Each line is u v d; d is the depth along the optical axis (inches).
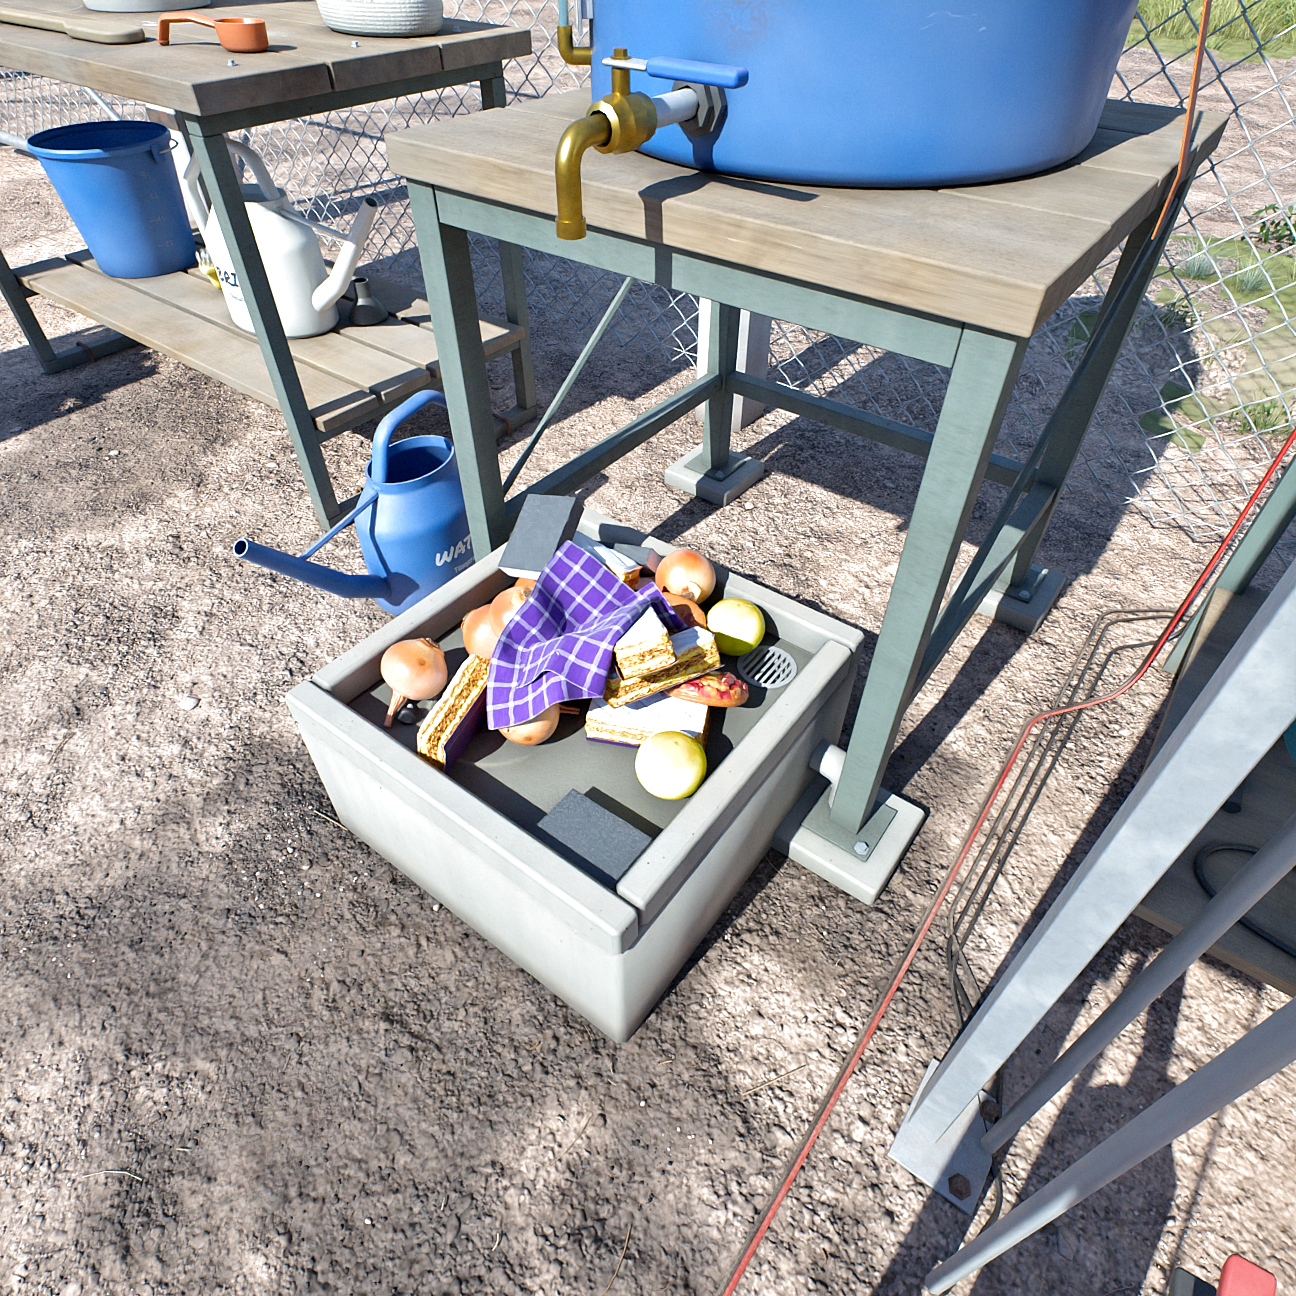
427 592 51.30
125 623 52.00
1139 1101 32.44
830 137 25.83
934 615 30.66
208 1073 32.83
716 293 27.47
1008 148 26.66
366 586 48.91
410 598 51.23
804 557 57.68
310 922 37.53
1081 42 25.54
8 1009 34.57
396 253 101.21
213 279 67.73
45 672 48.82
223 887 38.76
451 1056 33.40
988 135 26.10
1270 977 29.55
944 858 40.30
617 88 23.42
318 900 38.33
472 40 49.31
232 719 46.31
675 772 31.41
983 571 42.20
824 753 39.15
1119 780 43.86
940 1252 28.84
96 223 67.60
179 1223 29.22
